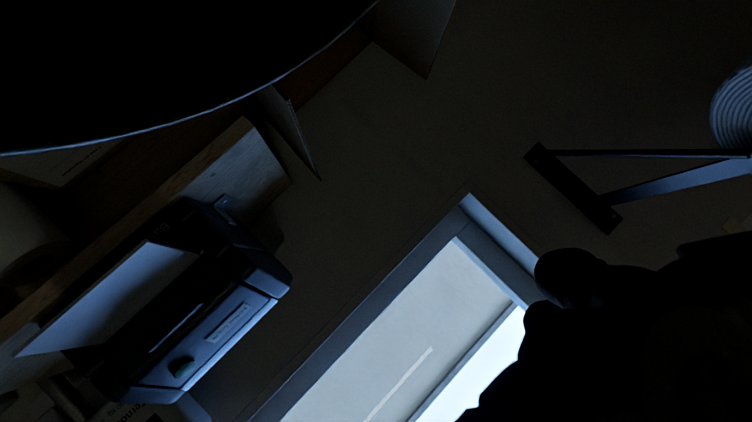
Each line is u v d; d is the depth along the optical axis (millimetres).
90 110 133
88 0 157
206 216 387
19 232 481
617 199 610
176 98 156
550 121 695
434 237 751
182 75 162
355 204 656
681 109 710
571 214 672
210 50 174
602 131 697
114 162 622
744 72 380
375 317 723
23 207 503
